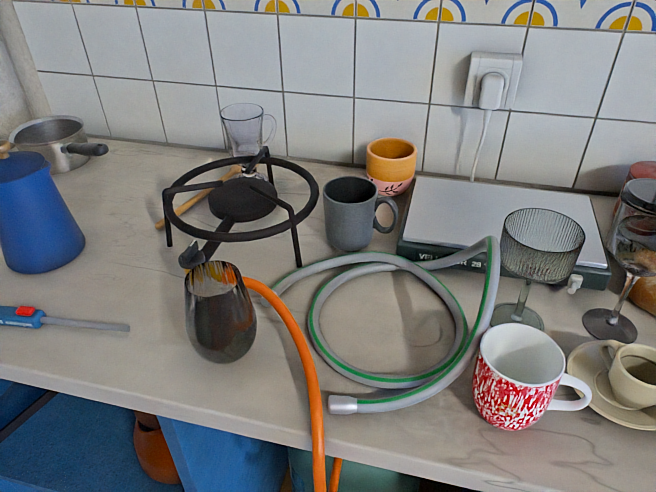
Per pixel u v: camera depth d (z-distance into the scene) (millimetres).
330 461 945
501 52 838
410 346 655
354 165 1044
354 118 975
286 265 787
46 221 749
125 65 1030
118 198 948
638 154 880
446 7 818
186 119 1071
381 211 902
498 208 814
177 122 1082
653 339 659
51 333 682
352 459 565
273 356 645
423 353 646
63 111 1140
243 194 795
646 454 534
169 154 1085
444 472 534
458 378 615
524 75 850
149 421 895
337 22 874
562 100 858
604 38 788
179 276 770
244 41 936
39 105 1158
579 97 849
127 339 672
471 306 711
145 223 883
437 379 565
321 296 710
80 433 1051
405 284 749
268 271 777
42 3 995
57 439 1041
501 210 810
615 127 863
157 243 837
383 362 635
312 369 590
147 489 956
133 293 742
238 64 967
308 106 983
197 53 974
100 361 643
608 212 889
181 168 1036
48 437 1044
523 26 809
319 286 748
